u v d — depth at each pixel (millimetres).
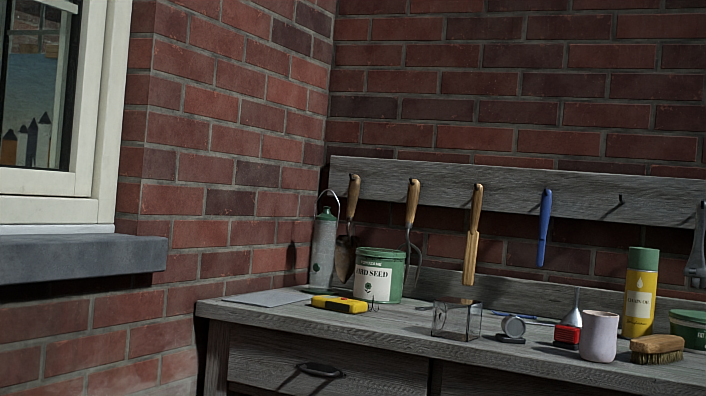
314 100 2265
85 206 1567
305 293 2099
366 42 2292
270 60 2033
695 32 1916
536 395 1498
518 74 2099
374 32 2282
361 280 2041
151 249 1598
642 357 1495
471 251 2058
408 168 2200
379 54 2273
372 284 2025
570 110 2038
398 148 2240
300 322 1697
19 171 1438
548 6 2070
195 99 1762
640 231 1956
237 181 1941
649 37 1961
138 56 1634
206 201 1831
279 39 2065
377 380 1638
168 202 1706
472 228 2064
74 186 1565
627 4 1985
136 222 1623
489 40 2135
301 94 2194
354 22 2311
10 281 1285
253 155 1997
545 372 1472
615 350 1485
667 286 1926
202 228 1826
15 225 1417
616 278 1977
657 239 1939
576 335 1586
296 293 2084
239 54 1904
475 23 2153
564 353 1548
